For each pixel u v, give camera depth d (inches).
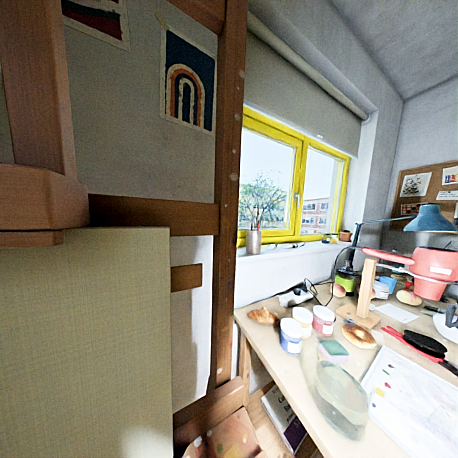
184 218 8.43
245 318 23.83
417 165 48.76
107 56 14.77
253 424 25.10
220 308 10.26
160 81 17.10
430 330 22.56
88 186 15.34
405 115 51.01
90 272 5.25
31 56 4.49
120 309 5.84
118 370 6.09
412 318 25.22
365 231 49.75
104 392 5.95
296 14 25.00
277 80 28.81
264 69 27.13
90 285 5.29
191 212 8.58
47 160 4.91
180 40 17.52
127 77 15.70
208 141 20.67
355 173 48.93
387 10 29.54
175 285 7.52
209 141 20.74
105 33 14.48
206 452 8.89
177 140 18.78
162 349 6.87
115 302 5.73
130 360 6.26
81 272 5.13
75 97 14.09
